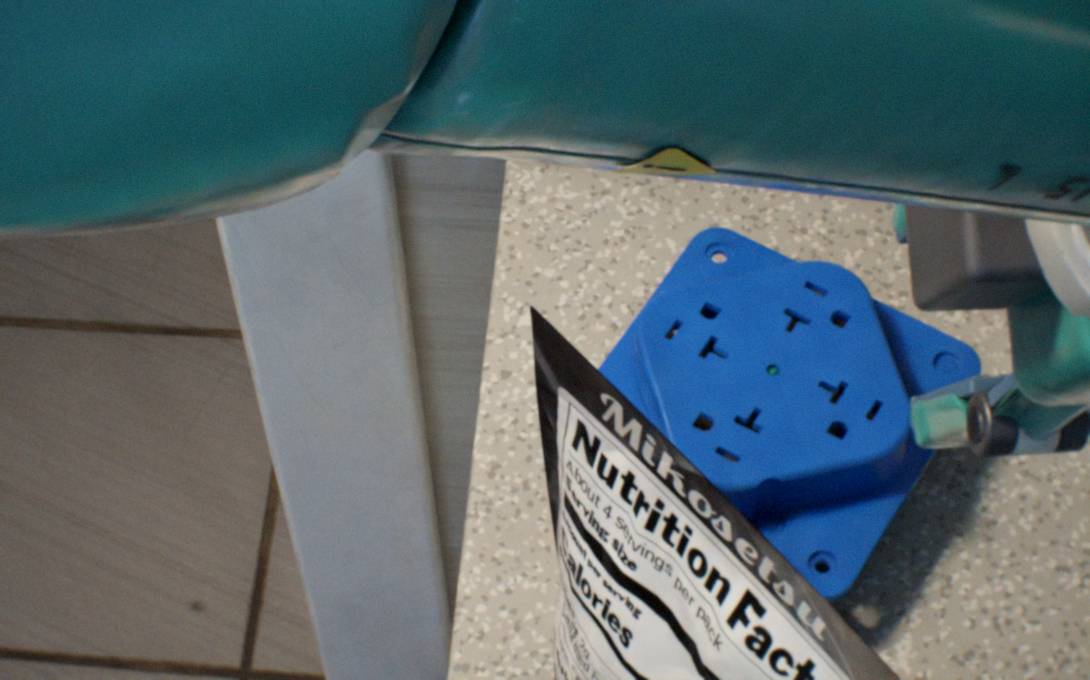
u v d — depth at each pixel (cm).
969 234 43.0
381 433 101.1
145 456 182.5
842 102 24.0
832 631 50.2
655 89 23.0
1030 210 27.8
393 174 87.3
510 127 23.0
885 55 23.7
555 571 74.3
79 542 178.3
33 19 18.9
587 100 22.8
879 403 72.0
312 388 98.5
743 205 82.2
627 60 22.5
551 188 82.9
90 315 190.2
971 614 72.9
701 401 72.1
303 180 22.0
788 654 52.5
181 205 21.4
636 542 55.6
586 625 58.7
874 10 23.2
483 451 76.9
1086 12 24.6
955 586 73.5
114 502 180.3
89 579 176.5
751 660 53.4
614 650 57.9
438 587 113.0
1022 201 27.3
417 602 114.4
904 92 24.2
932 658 72.1
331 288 92.1
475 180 88.0
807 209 82.0
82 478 181.6
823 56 23.4
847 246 81.1
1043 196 27.1
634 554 55.9
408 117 22.5
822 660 51.9
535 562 74.5
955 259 43.6
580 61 22.2
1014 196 27.0
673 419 71.8
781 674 52.9
